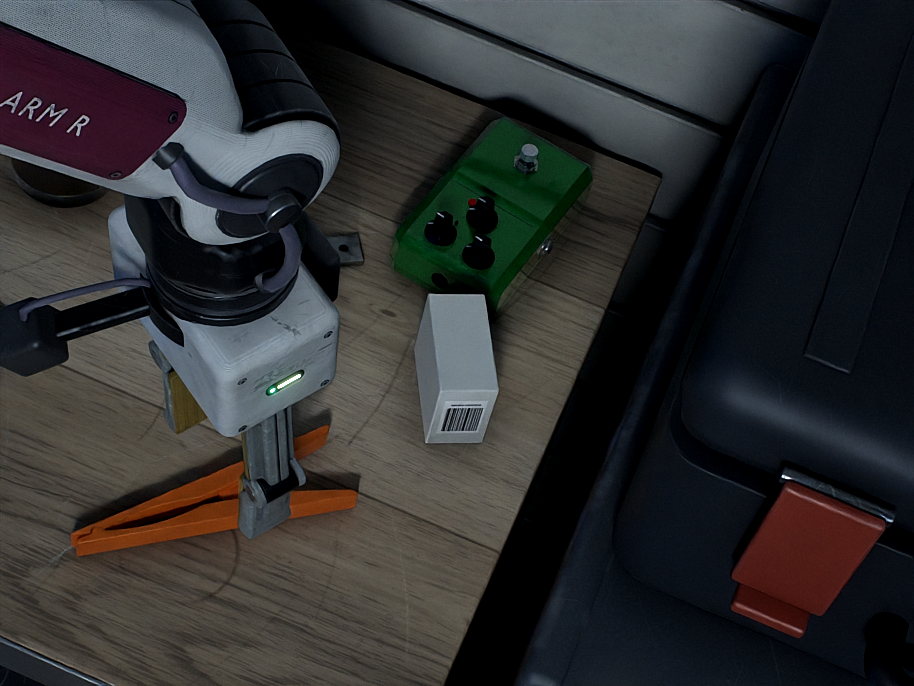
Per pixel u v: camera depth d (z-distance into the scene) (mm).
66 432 998
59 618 937
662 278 1262
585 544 848
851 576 768
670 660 822
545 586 1197
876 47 827
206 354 759
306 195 687
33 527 964
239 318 760
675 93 1130
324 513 996
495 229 1081
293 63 684
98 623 939
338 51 1187
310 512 989
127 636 938
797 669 829
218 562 969
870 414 713
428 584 982
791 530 731
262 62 668
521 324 1088
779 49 1074
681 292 941
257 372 764
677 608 837
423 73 1198
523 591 1643
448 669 957
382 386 1048
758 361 717
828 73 817
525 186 1099
